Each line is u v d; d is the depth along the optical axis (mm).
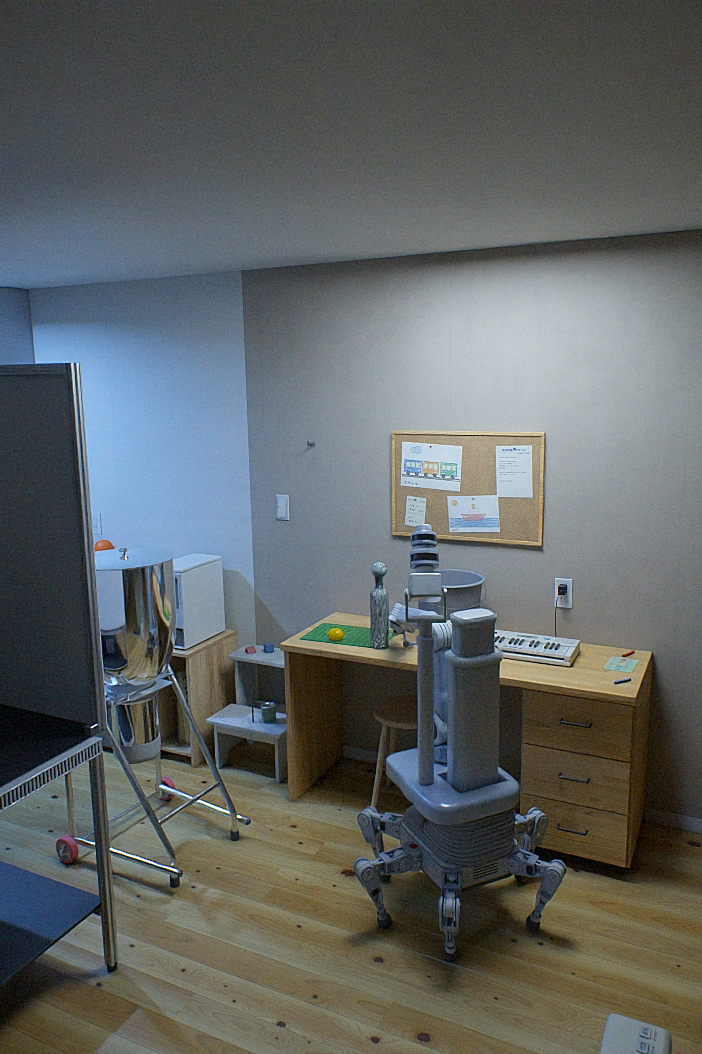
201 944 2588
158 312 3918
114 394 4126
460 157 1850
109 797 3517
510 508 3283
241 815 3188
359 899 2799
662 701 3153
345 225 2644
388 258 3352
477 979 2418
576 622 3253
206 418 3896
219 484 3926
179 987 2406
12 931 2326
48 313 4234
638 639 3154
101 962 2515
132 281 3957
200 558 3877
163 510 4109
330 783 3606
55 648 2403
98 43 1196
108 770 3762
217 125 1589
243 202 2278
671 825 3212
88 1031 2248
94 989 2404
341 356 3521
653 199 2330
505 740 3477
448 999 2342
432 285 3287
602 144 1765
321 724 3639
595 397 3076
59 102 1444
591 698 2805
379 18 1129
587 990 2367
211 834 3216
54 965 2506
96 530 4327
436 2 1084
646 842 3110
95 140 1673
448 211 2450
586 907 2736
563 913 2708
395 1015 2286
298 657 3408
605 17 1138
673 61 1303
